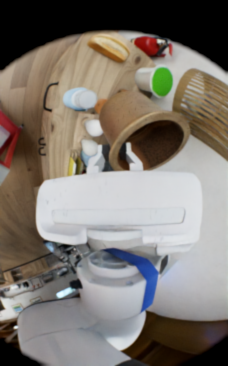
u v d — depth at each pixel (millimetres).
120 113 80
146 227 87
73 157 399
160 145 141
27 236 2002
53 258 4033
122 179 95
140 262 84
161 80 156
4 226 1238
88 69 120
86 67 111
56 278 3882
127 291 59
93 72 137
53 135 280
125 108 76
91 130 254
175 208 87
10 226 1365
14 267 2786
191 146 295
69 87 158
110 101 88
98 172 109
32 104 438
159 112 54
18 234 1698
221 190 250
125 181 94
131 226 89
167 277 567
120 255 104
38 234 2287
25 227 1725
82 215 99
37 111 533
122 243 883
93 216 97
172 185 88
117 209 95
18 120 469
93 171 109
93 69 125
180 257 466
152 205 89
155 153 151
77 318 58
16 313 1488
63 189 103
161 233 84
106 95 241
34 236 2224
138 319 64
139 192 92
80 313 66
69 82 142
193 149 294
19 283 2534
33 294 2769
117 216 94
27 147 766
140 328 60
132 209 93
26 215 1520
